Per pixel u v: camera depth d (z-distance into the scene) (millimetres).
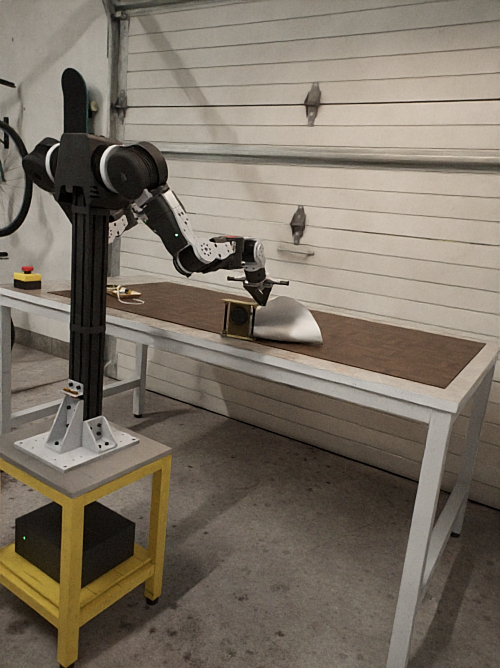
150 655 1344
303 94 2400
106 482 1240
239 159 2617
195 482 2189
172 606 1509
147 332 1592
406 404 1219
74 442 1333
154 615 1471
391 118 2213
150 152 1127
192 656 1353
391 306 2322
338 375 1286
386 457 2435
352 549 1853
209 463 2363
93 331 1305
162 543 1473
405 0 2125
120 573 1401
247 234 2657
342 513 2072
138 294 1967
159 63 2793
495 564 1860
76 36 3150
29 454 1307
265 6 2438
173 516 1937
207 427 2747
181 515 1948
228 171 2664
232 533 1871
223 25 2565
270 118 2502
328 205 2410
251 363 1424
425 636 1500
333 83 2321
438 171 2146
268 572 1690
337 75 2307
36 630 1387
